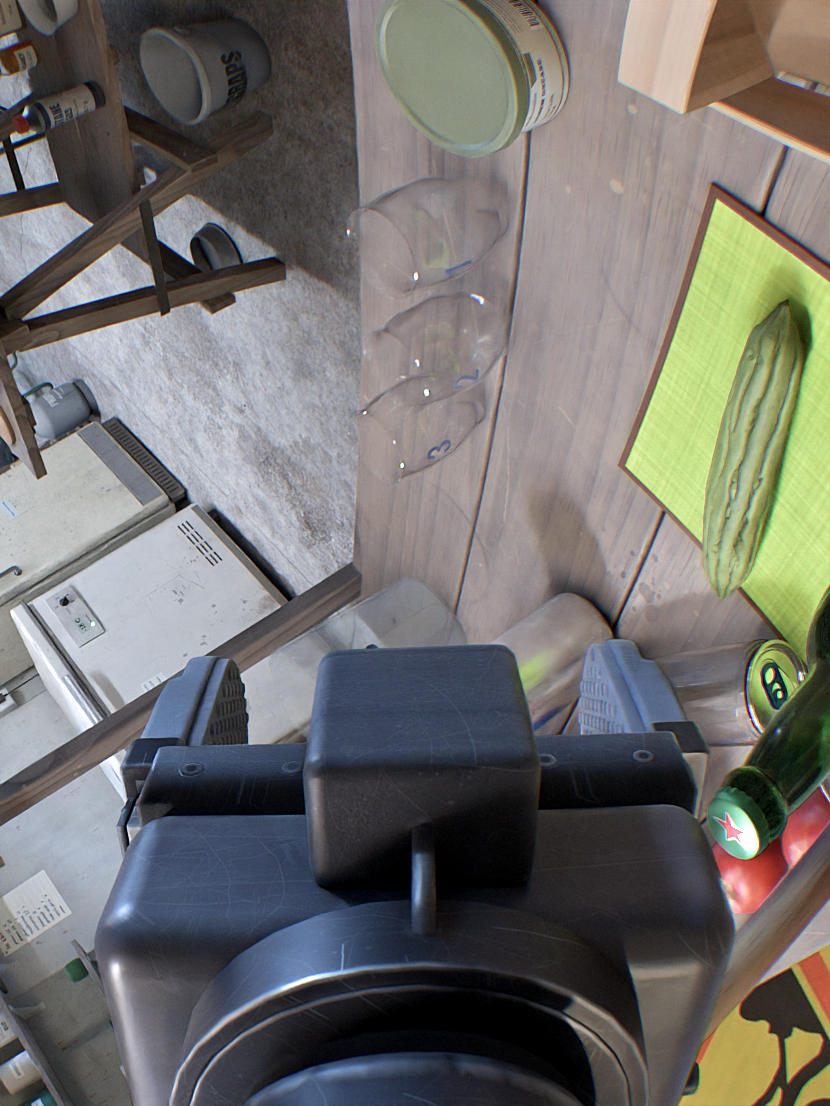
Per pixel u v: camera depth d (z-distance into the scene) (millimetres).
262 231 2048
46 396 4049
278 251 2045
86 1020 3310
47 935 3491
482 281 505
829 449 324
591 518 543
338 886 129
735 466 356
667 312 383
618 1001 103
